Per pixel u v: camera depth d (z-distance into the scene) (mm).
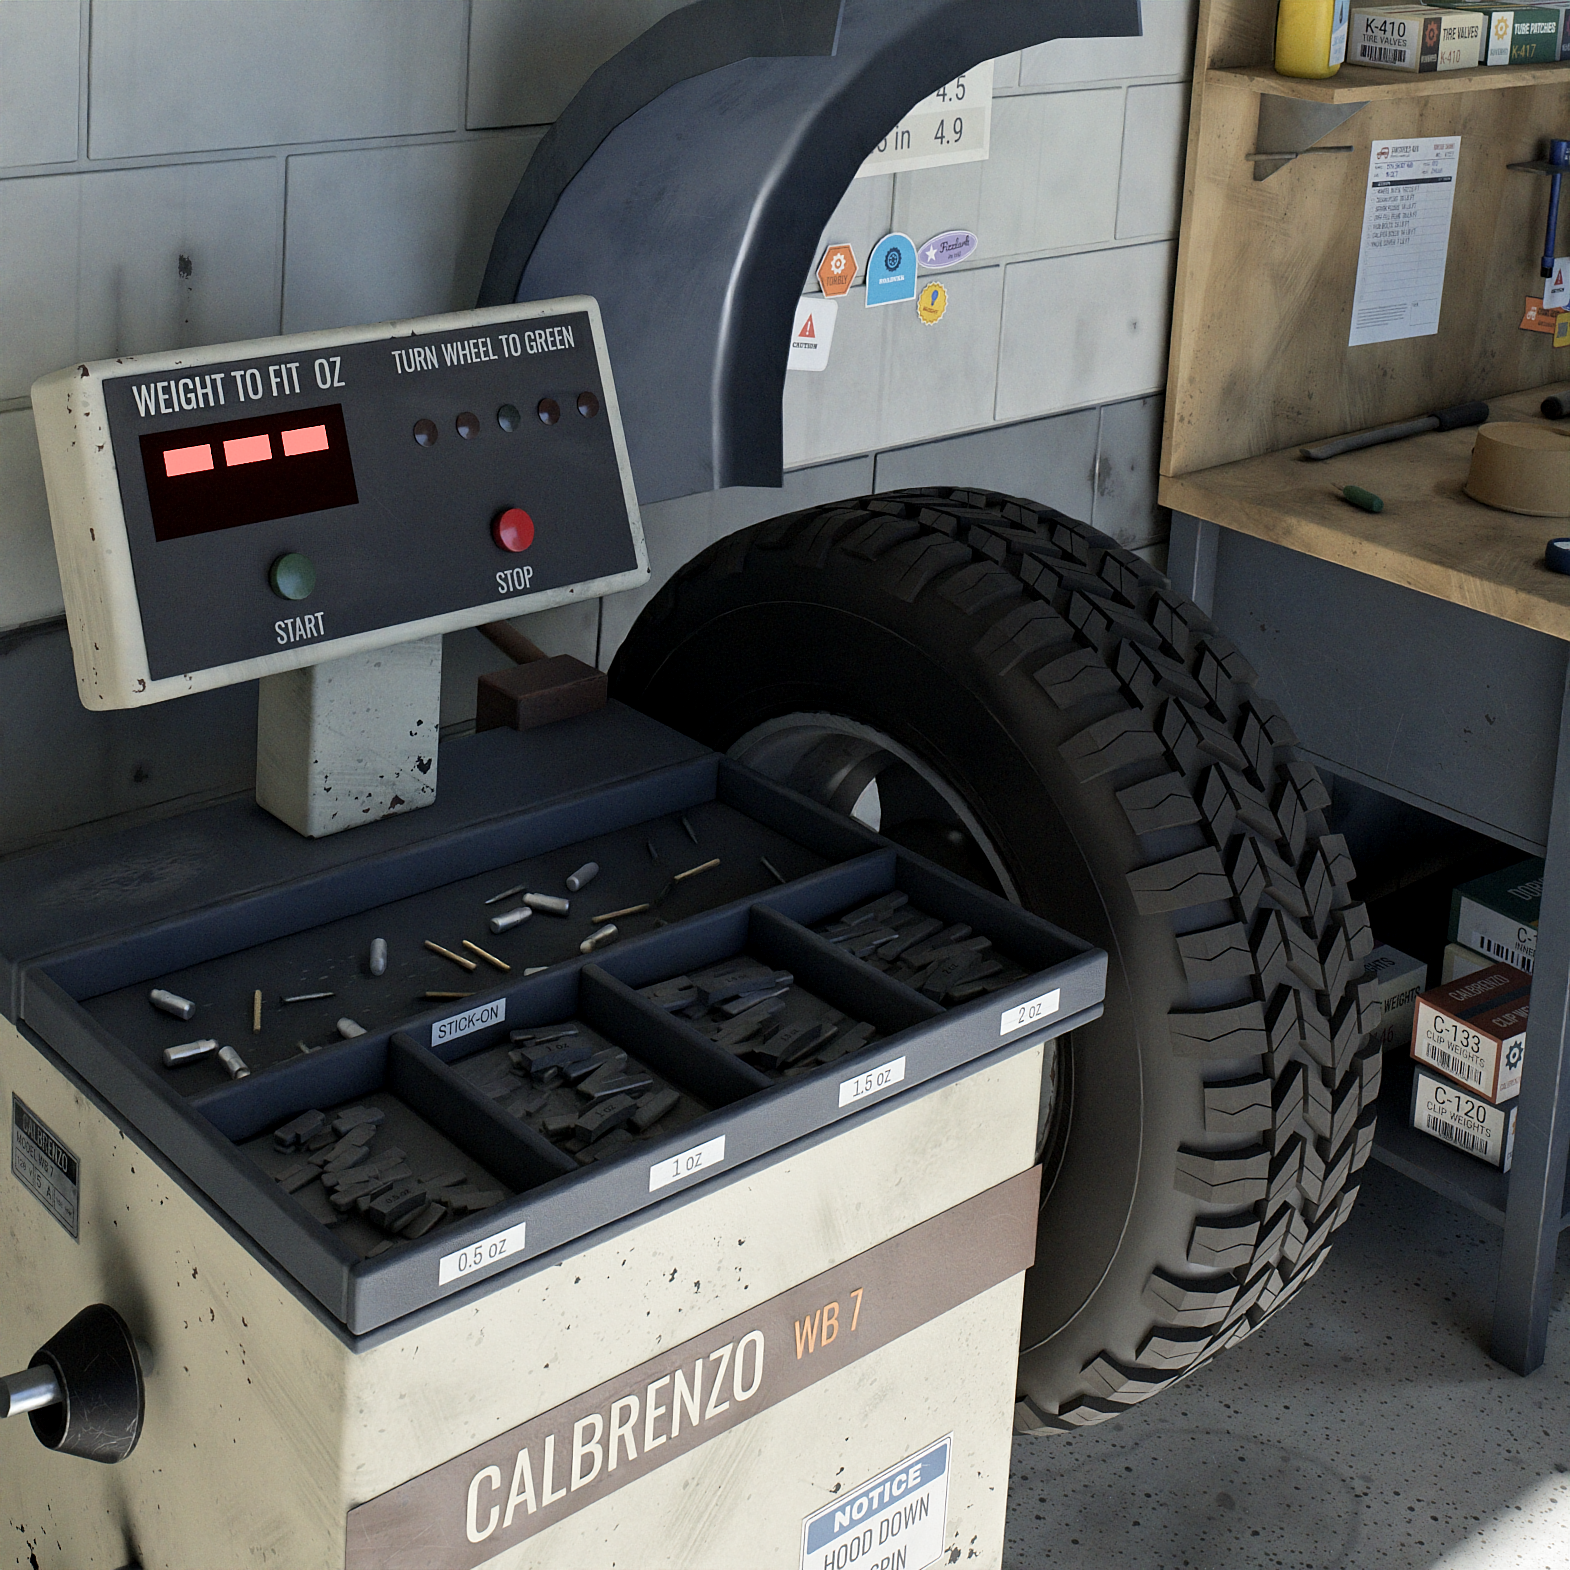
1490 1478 2580
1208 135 2992
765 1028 1650
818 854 1930
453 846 1845
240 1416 1466
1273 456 3162
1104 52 2905
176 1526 1538
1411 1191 3098
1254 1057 1729
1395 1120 2930
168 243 2126
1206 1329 1774
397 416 1838
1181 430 3046
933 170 2741
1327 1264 2937
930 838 2018
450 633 2394
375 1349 1372
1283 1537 2479
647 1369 1517
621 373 2437
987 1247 1724
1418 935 3402
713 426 2527
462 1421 1423
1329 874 1806
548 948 1760
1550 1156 2705
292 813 1839
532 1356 1452
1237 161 3038
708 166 2373
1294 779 1826
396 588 1801
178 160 2125
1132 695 1805
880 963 1747
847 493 2729
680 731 2113
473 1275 1370
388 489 1818
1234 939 1723
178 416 1727
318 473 1784
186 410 1732
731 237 2465
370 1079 1558
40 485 2081
